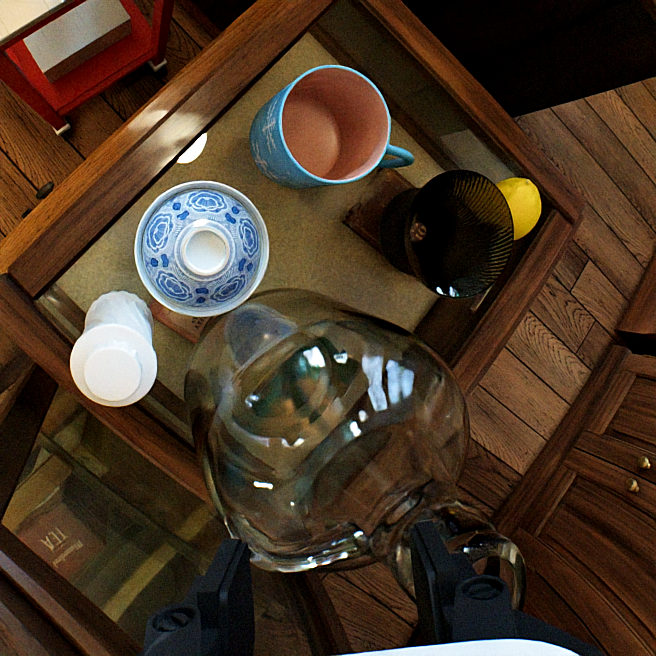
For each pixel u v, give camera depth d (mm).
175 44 1427
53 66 1022
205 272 412
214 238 427
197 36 1449
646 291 1564
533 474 1307
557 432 1384
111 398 295
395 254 534
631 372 1347
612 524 995
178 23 1445
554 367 1460
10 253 638
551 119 1694
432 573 98
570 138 1697
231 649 93
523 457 1350
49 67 1018
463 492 1275
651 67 513
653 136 1812
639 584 880
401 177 748
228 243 423
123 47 1169
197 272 410
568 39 577
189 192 450
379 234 537
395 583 1145
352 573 1130
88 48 1073
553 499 1170
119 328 327
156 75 1367
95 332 322
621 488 1050
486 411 1367
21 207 1209
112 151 713
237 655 96
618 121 1778
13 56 1112
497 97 746
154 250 420
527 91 690
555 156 1661
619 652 841
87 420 903
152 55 1200
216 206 441
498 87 729
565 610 930
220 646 91
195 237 423
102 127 1317
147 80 1381
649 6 450
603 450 1189
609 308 1568
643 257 1660
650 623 838
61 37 1040
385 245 535
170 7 946
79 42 1048
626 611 871
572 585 953
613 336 1545
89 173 697
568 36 575
